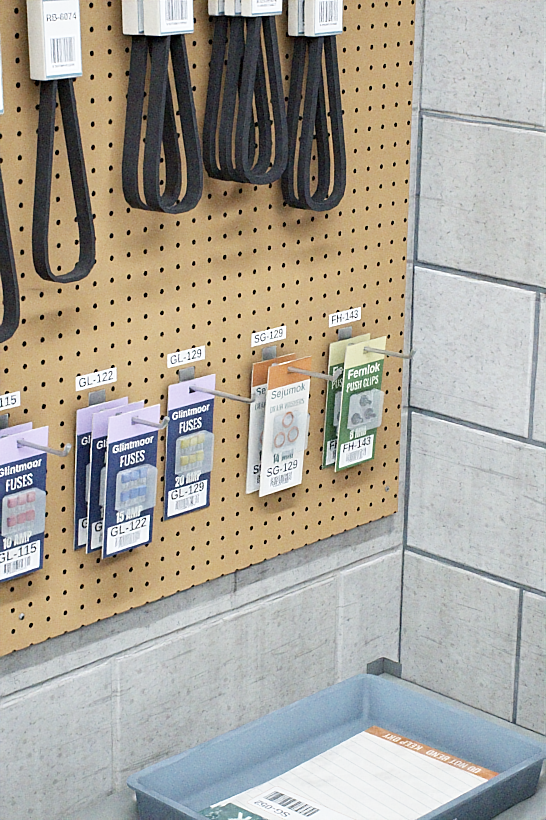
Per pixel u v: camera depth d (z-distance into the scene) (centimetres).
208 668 246.7
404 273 254.7
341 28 226.8
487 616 262.6
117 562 227.6
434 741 249.3
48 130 200.3
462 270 253.7
